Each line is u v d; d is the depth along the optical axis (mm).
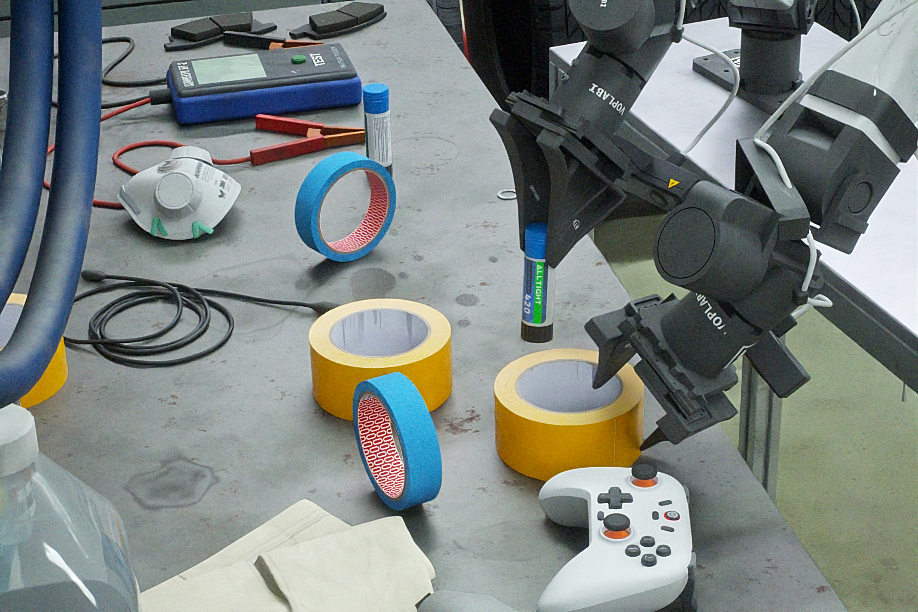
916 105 1306
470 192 1864
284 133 2004
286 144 1943
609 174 1507
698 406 1324
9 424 955
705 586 1302
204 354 1595
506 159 1931
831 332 3428
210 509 1399
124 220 1830
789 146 1305
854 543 2866
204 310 1667
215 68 2060
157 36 2269
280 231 1800
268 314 1658
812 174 1283
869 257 1697
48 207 740
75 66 748
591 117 1465
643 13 1411
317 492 1415
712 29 2207
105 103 2090
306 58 2081
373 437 1416
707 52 2144
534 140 1495
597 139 1458
